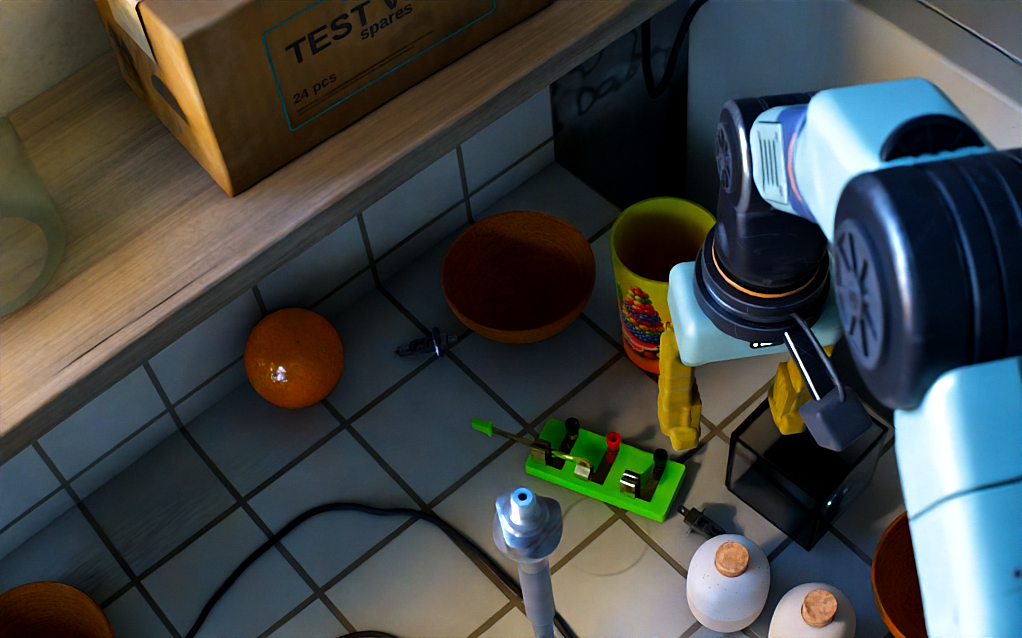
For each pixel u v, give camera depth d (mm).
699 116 1130
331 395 995
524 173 1103
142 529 934
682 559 888
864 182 357
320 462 959
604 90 1129
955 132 383
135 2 585
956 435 340
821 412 597
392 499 935
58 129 697
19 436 586
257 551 912
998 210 339
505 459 949
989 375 340
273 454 966
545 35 708
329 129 667
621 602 873
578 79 1092
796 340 621
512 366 998
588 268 997
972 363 344
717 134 571
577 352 1001
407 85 686
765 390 966
